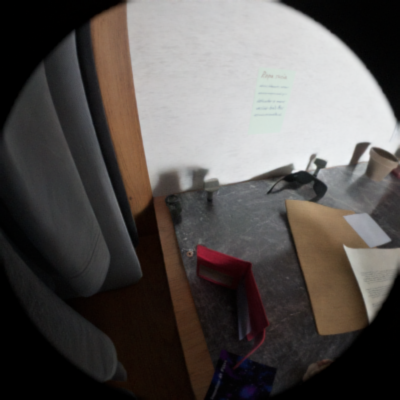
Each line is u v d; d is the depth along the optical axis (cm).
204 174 49.2
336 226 41.2
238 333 25.5
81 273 14.0
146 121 36.1
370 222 43.1
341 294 29.2
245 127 43.8
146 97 33.3
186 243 37.6
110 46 24.8
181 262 34.4
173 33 27.8
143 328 36.3
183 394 27.5
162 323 37.3
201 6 25.9
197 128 40.4
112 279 35.3
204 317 27.2
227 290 30.6
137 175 41.0
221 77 34.8
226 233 39.8
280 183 54.7
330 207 45.7
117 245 29.8
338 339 23.8
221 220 42.7
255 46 32.5
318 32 32.7
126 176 40.3
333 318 26.2
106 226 26.4
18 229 12.6
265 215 44.3
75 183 13.4
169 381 29.2
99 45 24.2
